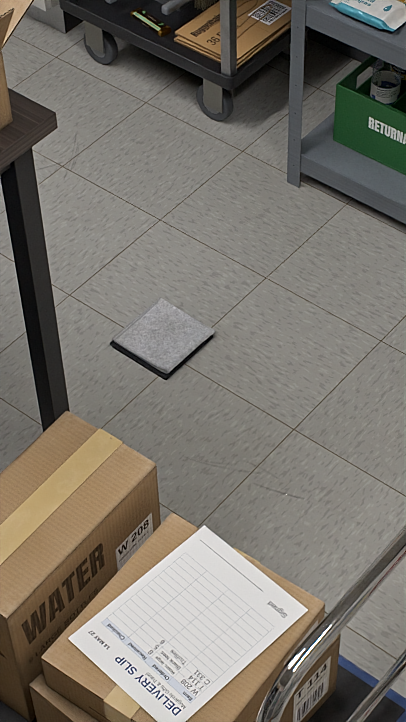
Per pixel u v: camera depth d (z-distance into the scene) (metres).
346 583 2.651
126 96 3.615
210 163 3.438
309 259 3.214
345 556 2.690
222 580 2.158
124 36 3.492
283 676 1.576
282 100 3.589
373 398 2.943
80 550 2.155
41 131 2.143
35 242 2.319
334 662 2.237
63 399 2.624
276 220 3.301
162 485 2.809
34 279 2.367
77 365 3.021
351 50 3.678
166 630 2.103
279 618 2.112
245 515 2.757
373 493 2.784
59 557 2.126
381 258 3.211
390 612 2.608
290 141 3.290
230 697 2.032
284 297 3.138
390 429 2.888
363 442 2.868
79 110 3.582
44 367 2.530
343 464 2.833
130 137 3.509
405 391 2.953
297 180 3.358
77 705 2.114
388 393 2.951
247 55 3.412
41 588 2.107
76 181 3.406
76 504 2.189
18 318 3.115
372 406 2.929
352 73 3.238
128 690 2.040
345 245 3.241
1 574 2.109
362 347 3.036
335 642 2.190
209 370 3.003
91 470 2.230
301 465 2.833
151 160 3.450
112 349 3.049
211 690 2.037
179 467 2.837
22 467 2.239
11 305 3.142
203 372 3.000
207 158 3.450
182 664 2.066
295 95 3.185
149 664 2.067
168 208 3.336
